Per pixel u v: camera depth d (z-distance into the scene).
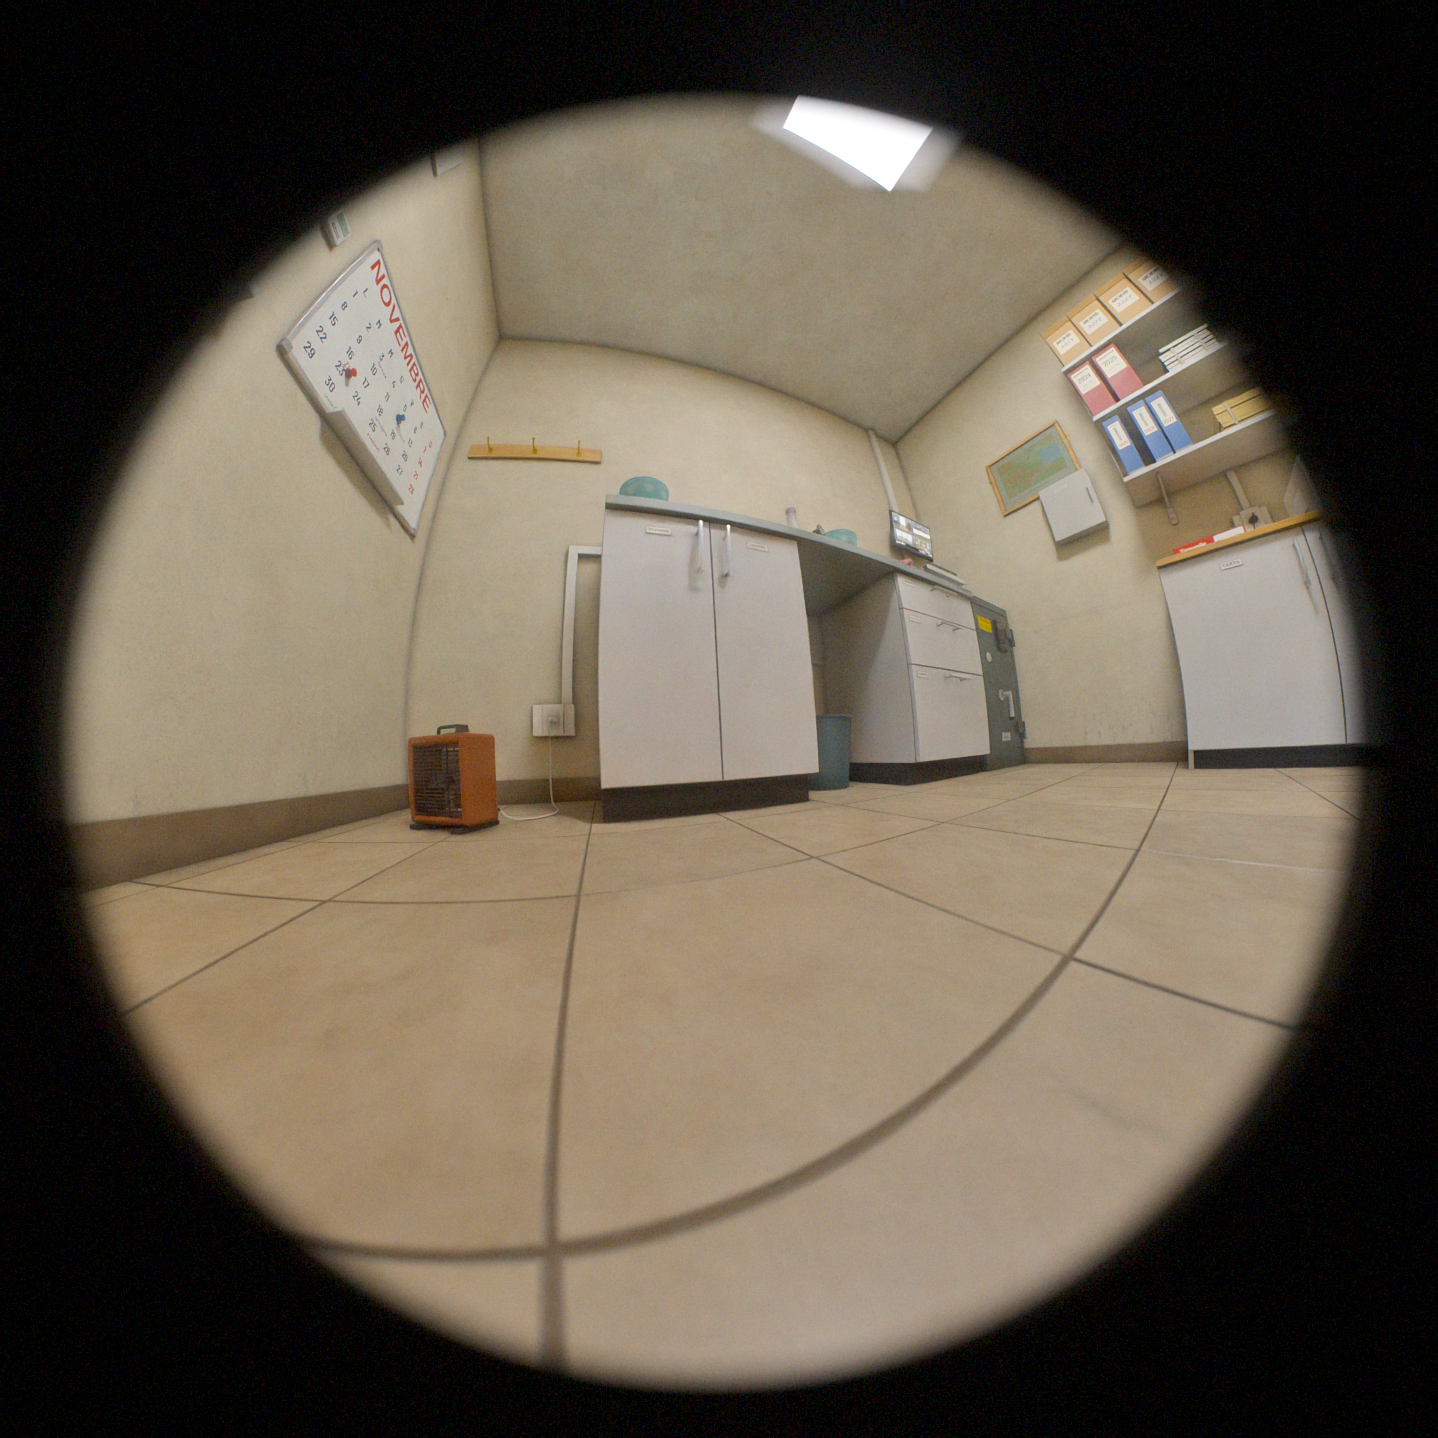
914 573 1.144
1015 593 1.506
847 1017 0.155
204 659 0.261
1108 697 1.092
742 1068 0.128
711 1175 0.074
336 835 0.532
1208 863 0.166
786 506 1.645
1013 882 0.278
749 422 1.615
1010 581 1.521
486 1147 0.073
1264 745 0.368
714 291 1.041
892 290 0.924
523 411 1.179
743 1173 0.074
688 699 0.828
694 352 1.431
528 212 0.502
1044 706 1.423
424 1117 0.077
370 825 0.667
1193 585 0.527
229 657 0.314
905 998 0.161
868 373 1.505
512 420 1.162
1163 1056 0.056
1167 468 0.534
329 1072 0.077
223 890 0.194
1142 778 0.637
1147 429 0.526
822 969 0.206
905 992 0.166
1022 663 1.528
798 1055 0.133
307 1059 0.078
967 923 0.227
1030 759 1.508
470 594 1.116
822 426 1.828
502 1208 0.051
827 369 1.520
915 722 1.116
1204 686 0.545
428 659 1.056
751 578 0.908
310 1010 0.108
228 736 0.321
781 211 0.607
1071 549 1.147
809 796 1.092
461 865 0.435
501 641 1.158
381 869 0.376
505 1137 0.080
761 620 0.910
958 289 0.811
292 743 0.490
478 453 1.098
